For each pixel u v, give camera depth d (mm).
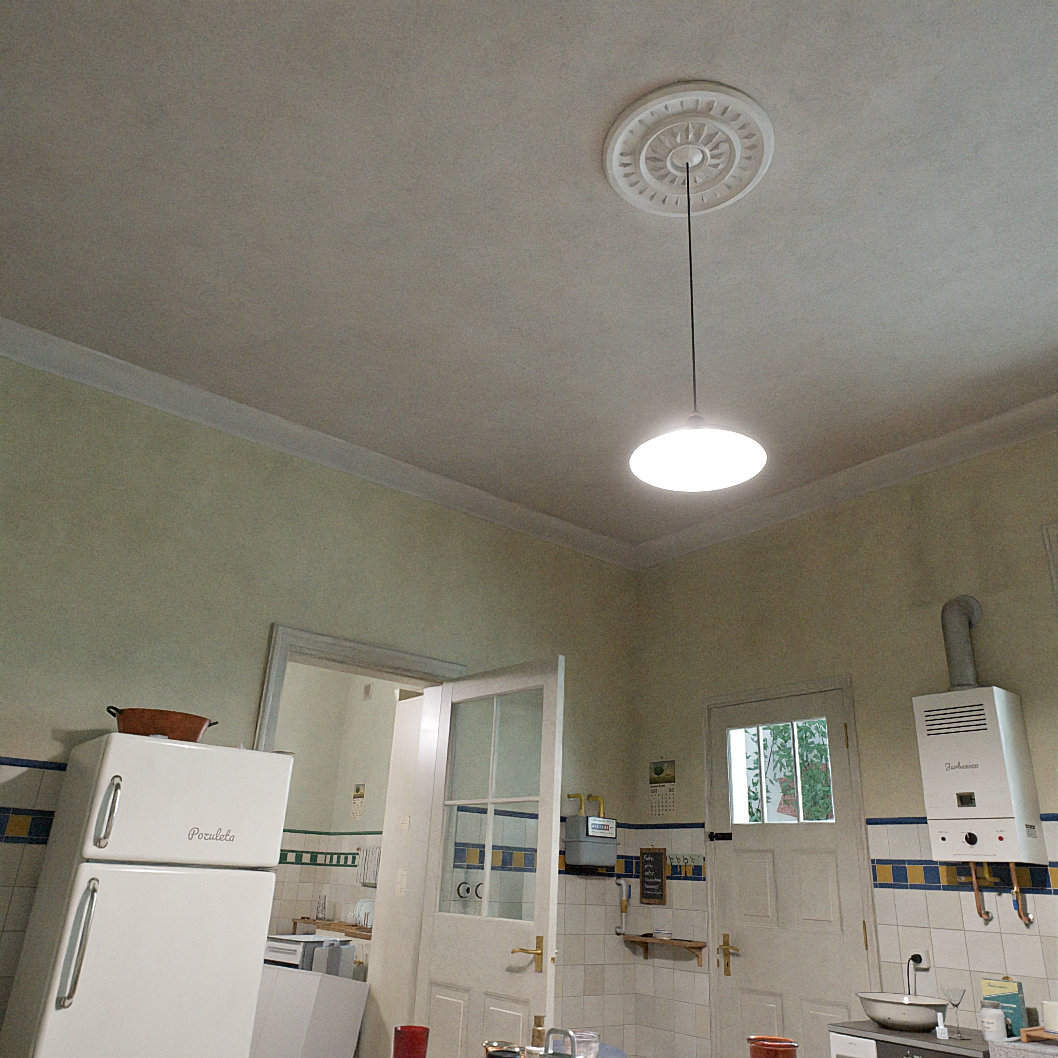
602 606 5526
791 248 3011
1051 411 3855
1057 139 2532
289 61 2407
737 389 3872
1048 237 2904
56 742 3409
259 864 3114
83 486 3743
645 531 5468
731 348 3582
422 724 4734
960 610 3835
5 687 3353
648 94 2446
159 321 3591
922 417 4023
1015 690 3684
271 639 4070
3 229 3108
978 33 2235
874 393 3851
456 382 3927
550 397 4010
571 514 5270
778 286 3203
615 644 5504
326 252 3143
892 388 3807
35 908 3078
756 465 2256
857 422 4093
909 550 4257
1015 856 3292
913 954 3665
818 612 4575
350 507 4557
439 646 4663
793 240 2974
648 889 4933
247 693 3938
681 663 5250
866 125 2517
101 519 3751
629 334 3524
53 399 3766
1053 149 2566
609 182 2749
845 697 4300
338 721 8596
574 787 4972
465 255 3123
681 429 2089
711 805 4776
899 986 3717
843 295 3233
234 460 4219
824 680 4414
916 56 2304
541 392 3973
